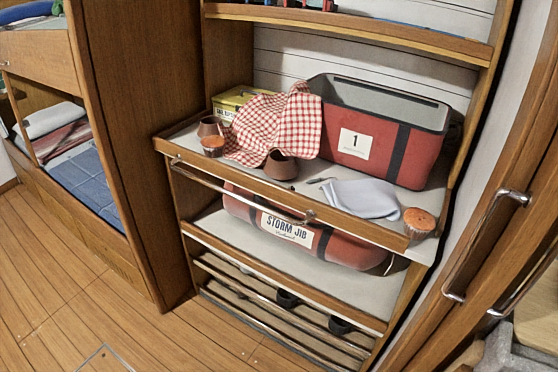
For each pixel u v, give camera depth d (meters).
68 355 1.202
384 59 1.020
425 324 0.572
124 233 1.270
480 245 0.428
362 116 0.822
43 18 1.364
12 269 1.542
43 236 1.792
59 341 1.249
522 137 0.329
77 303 1.439
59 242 1.767
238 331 1.415
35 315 1.334
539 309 0.497
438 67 0.934
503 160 0.383
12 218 1.895
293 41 1.166
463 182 0.786
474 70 0.878
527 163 0.336
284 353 1.335
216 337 1.381
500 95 0.588
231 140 1.043
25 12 1.472
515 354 0.417
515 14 0.584
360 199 0.811
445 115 0.909
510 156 0.352
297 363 1.297
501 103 0.555
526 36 0.438
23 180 2.065
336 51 1.098
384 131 0.809
